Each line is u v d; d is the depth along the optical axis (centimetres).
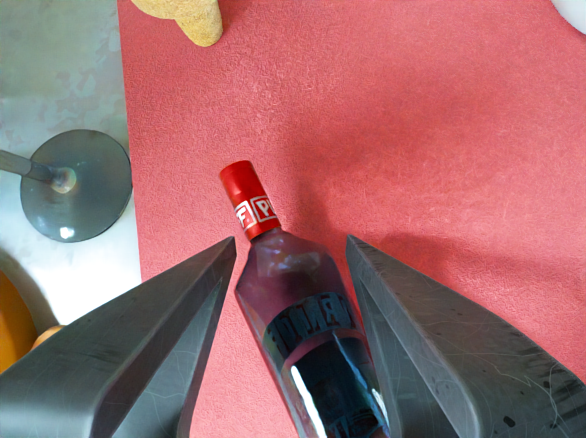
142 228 14.8
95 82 16.6
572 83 14.6
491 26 15.2
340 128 15.0
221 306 10.8
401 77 15.1
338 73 15.4
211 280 9.6
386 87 15.1
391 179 14.4
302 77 15.5
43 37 17.2
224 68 15.8
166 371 8.7
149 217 14.9
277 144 15.0
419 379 8.5
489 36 15.2
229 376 13.6
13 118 16.6
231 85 15.6
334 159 14.8
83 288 15.0
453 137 14.5
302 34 15.8
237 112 15.4
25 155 16.3
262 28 16.0
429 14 15.5
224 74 15.8
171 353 9.0
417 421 7.8
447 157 14.4
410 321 6.7
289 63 15.6
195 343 9.2
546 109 14.5
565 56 14.8
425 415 7.9
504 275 13.5
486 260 13.7
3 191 16.0
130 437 7.8
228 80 15.7
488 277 13.6
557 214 13.8
